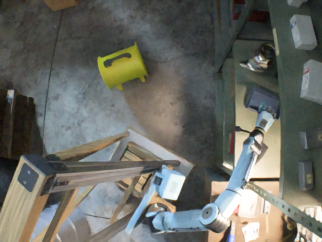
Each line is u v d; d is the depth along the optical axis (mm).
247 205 1064
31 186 318
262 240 1025
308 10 612
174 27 2172
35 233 1295
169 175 775
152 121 2065
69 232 1639
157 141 2033
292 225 998
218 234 1064
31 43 2390
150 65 2145
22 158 329
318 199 530
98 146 768
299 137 566
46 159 390
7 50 2440
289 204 496
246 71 1206
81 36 2298
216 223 699
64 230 1593
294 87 587
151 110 2081
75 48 2285
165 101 2076
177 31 2162
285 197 548
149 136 2049
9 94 1853
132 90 2132
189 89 2064
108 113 2130
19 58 2385
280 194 565
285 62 600
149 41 2183
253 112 1171
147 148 1864
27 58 2365
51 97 2240
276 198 583
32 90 2288
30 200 317
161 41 2167
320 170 542
